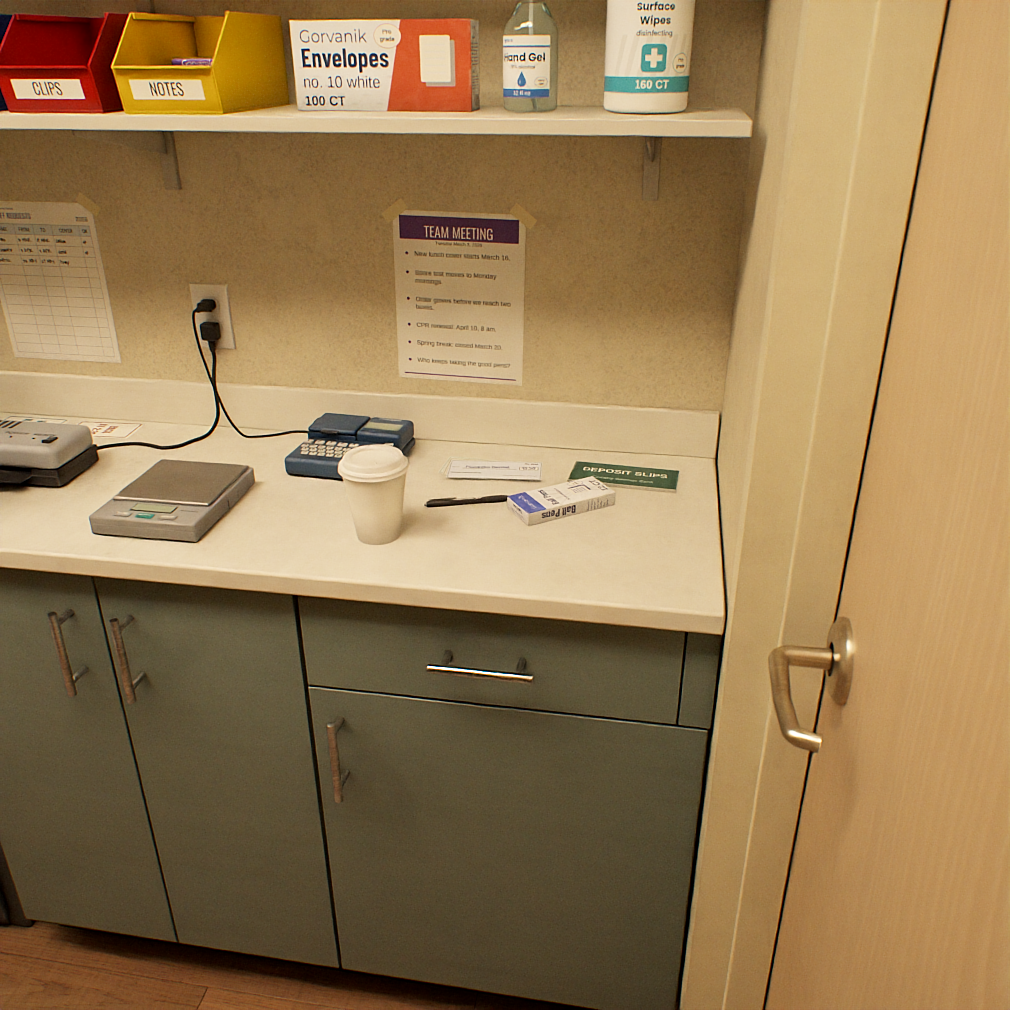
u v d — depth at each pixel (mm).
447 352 1563
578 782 1309
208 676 1343
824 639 922
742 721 1002
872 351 792
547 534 1306
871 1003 687
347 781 1387
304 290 1560
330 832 1441
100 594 1310
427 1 1334
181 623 1308
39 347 1696
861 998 716
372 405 1611
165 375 1677
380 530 1267
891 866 661
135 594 1299
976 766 512
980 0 606
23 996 1652
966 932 508
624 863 1362
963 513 565
